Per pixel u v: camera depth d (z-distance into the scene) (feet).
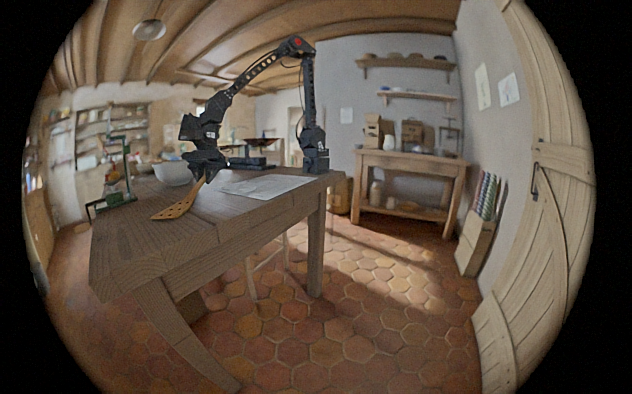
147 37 2.032
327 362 1.806
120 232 0.608
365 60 5.661
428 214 5.425
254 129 18.293
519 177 1.737
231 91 1.437
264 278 3.701
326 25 5.496
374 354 1.858
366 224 6.519
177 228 0.762
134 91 6.753
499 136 2.472
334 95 7.370
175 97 9.888
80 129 3.641
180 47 5.332
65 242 2.058
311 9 4.381
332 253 4.747
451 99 4.687
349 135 7.534
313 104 2.164
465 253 3.258
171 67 6.996
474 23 1.735
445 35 3.989
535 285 0.603
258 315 2.674
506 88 1.676
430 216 5.391
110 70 3.672
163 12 2.419
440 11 2.703
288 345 2.111
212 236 0.815
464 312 2.081
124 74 4.715
